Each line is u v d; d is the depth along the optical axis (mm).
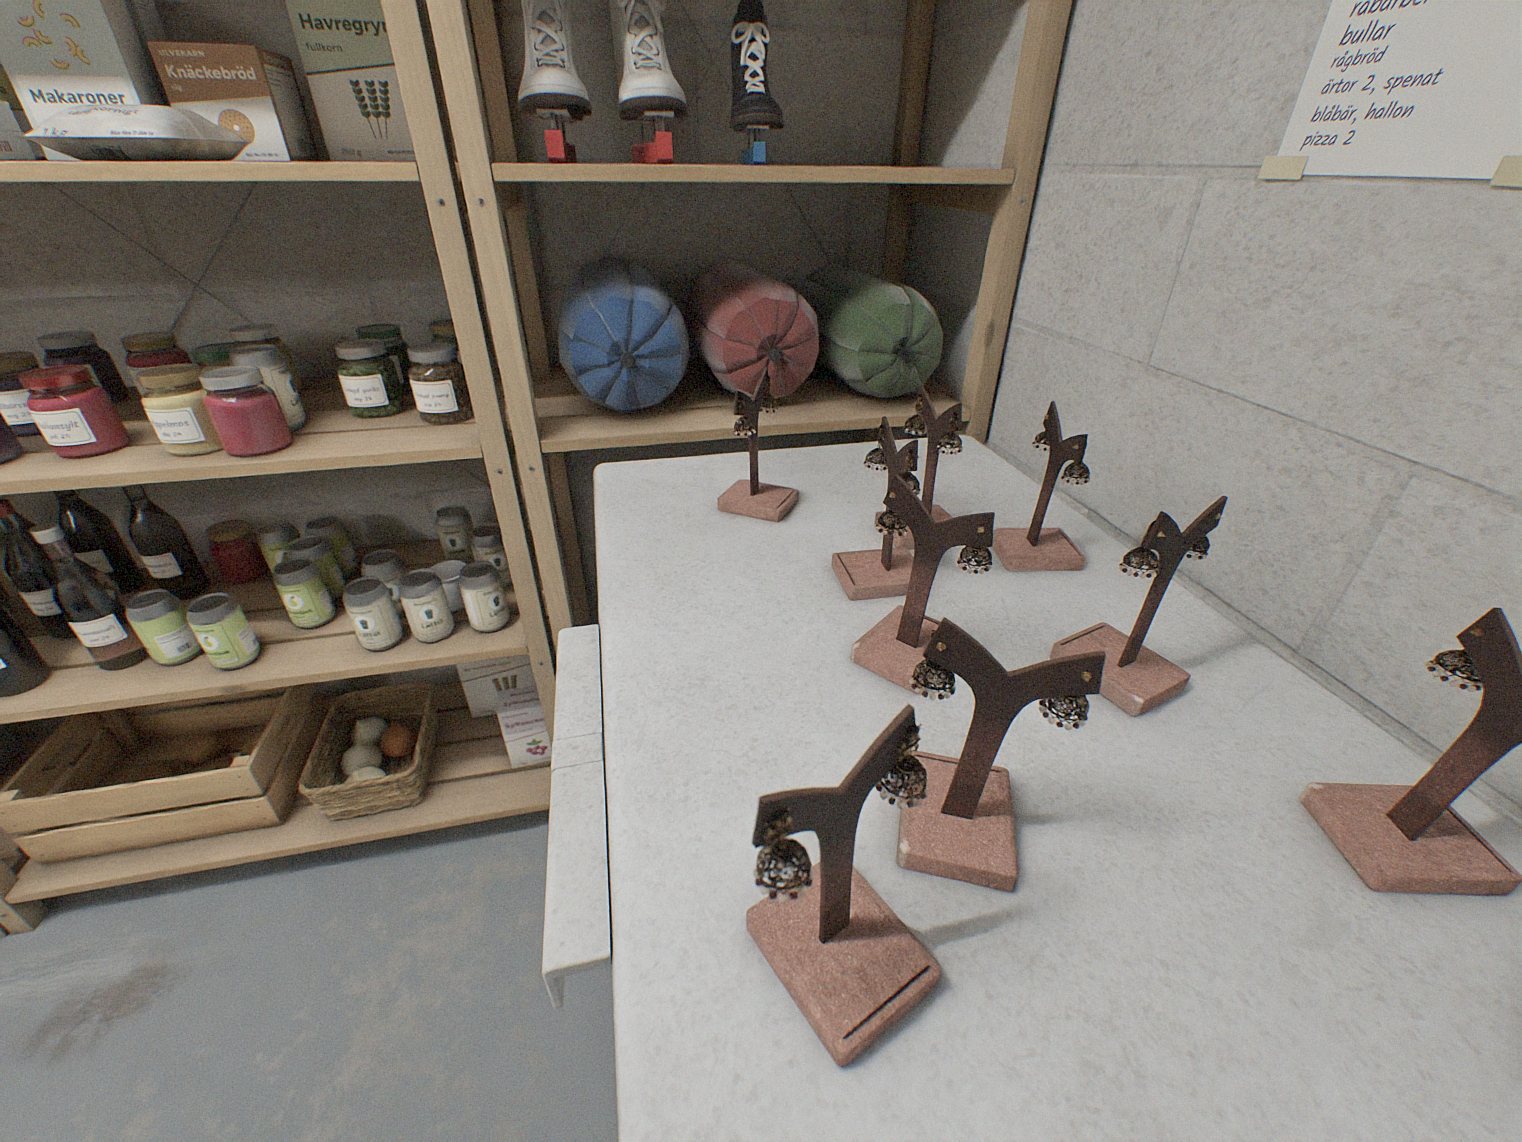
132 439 922
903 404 1086
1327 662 599
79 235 1028
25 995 1082
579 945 348
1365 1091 289
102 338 1104
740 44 889
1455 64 460
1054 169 874
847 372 1056
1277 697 507
